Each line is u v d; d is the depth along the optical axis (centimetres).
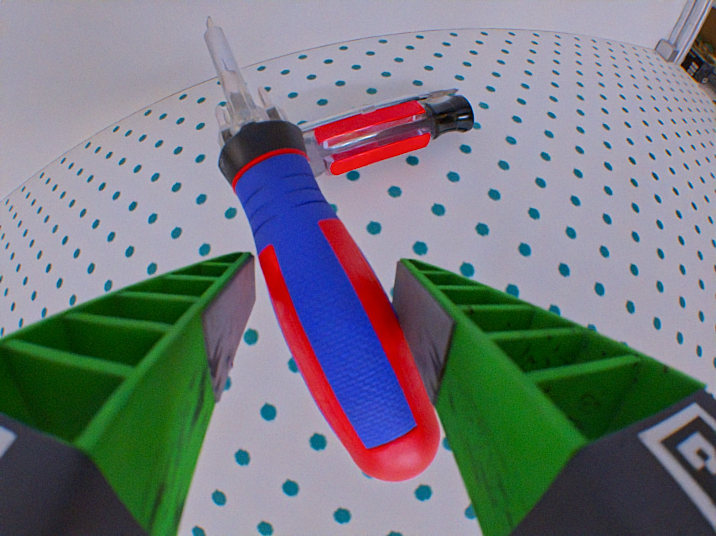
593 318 17.4
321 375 8.2
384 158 21.6
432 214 21.2
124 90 26.5
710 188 20.9
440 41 30.4
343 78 27.9
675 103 27.1
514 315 6.5
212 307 5.8
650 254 18.7
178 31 23.4
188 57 26.6
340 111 25.8
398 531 13.7
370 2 26.8
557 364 5.4
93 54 20.9
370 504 14.5
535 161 22.6
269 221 8.9
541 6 28.6
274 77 28.9
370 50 29.9
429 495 14.4
